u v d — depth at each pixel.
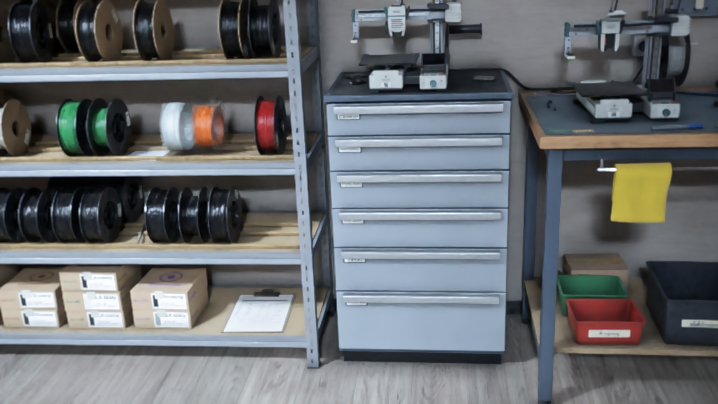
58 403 2.672
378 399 2.614
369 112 2.463
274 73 2.478
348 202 2.596
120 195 2.940
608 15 2.264
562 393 2.609
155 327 2.893
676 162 2.892
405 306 2.701
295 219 3.001
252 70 2.482
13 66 2.611
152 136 2.994
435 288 2.667
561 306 2.738
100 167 2.643
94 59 2.634
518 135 2.917
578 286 2.829
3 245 2.836
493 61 2.837
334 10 2.834
